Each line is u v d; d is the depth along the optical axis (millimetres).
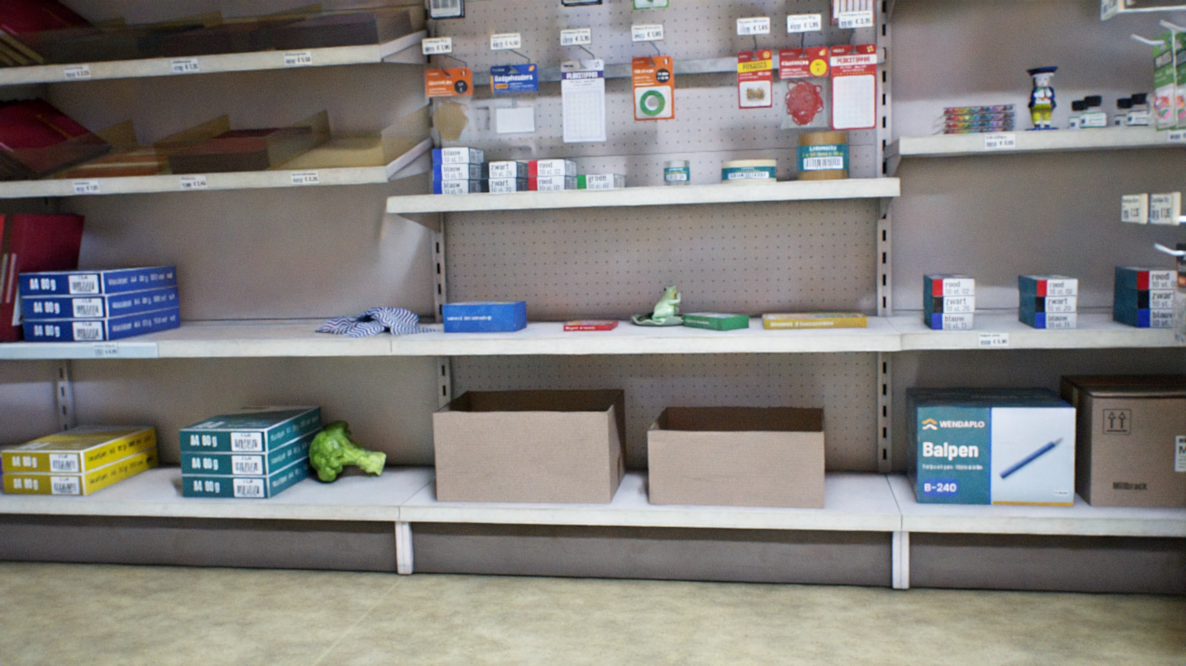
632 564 2261
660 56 2260
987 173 2370
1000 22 2330
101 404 2823
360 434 2703
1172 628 1921
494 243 2658
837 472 2478
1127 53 2293
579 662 1857
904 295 2431
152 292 2584
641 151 2499
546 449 2278
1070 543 2099
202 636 2030
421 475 2579
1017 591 2128
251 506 2372
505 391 2565
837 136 2153
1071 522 2067
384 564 2362
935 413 2171
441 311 2656
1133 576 2085
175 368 2773
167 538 2450
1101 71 2306
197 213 2714
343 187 2637
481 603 2157
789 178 2446
